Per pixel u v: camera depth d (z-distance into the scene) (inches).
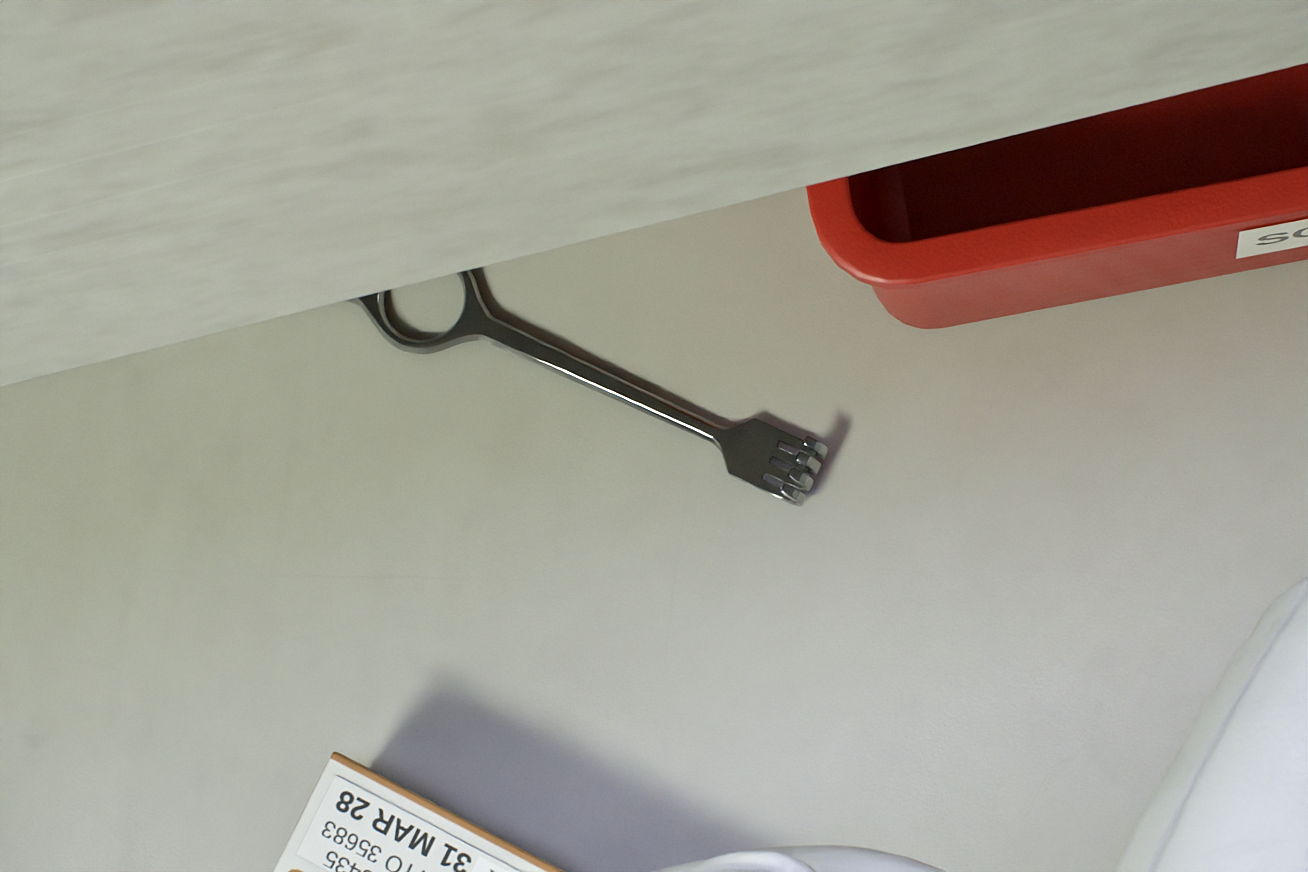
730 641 28.97
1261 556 28.54
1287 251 28.38
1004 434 29.03
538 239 13.64
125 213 12.41
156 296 13.33
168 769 29.37
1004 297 28.34
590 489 29.39
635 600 29.15
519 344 29.56
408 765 29.11
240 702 29.41
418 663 29.28
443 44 11.55
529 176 12.93
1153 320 29.06
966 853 28.36
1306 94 29.17
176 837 29.24
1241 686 9.84
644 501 29.31
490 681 29.16
